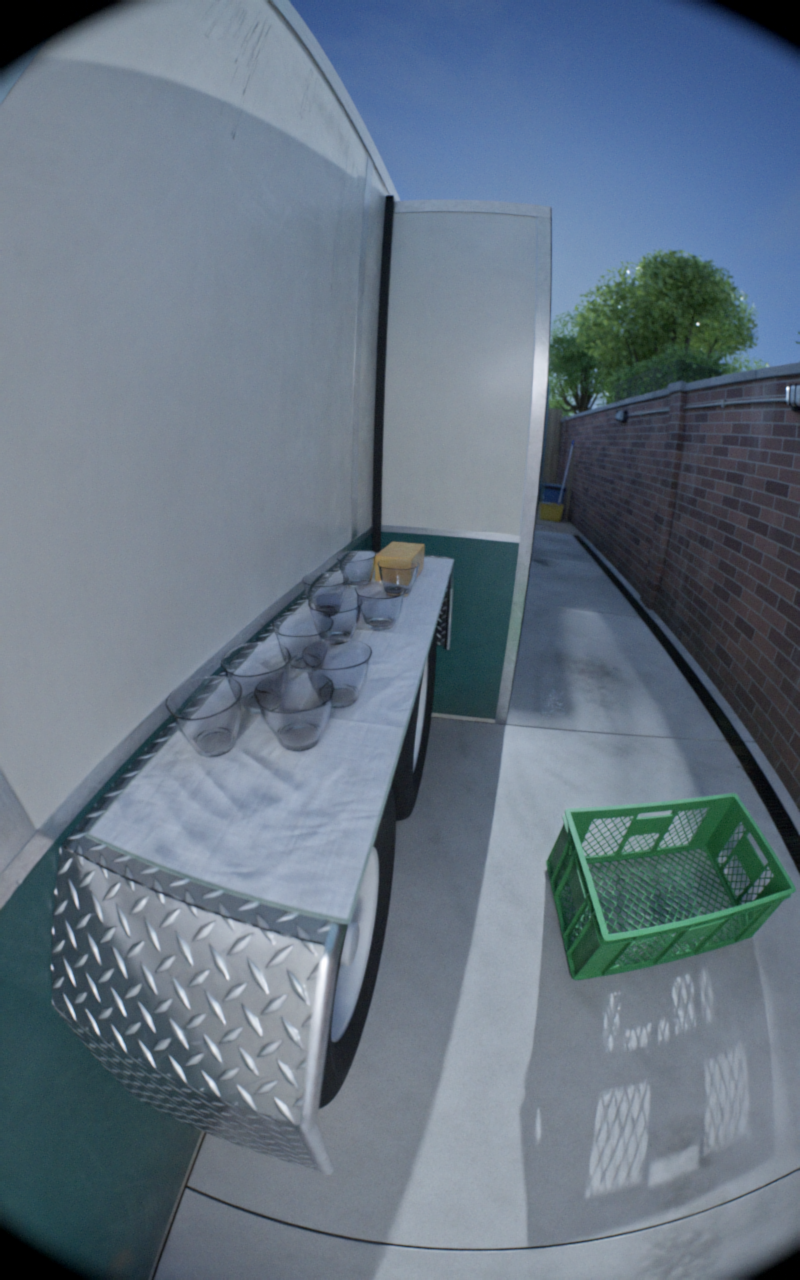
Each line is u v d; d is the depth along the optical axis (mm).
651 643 2683
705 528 2393
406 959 930
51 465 292
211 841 375
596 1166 393
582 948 864
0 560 256
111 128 127
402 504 1527
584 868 929
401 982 871
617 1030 711
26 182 100
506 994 838
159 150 208
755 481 1782
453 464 1439
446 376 1305
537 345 1206
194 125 220
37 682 313
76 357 276
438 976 888
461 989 855
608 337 7483
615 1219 242
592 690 2134
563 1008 789
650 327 6670
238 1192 320
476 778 1560
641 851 1213
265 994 277
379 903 870
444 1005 816
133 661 459
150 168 218
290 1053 254
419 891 1125
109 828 364
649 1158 375
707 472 2323
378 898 865
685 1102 485
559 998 816
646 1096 531
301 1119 222
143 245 285
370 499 1486
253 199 422
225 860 357
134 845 352
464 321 1208
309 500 952
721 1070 530
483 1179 406
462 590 1635
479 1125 532
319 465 977
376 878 851
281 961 289
